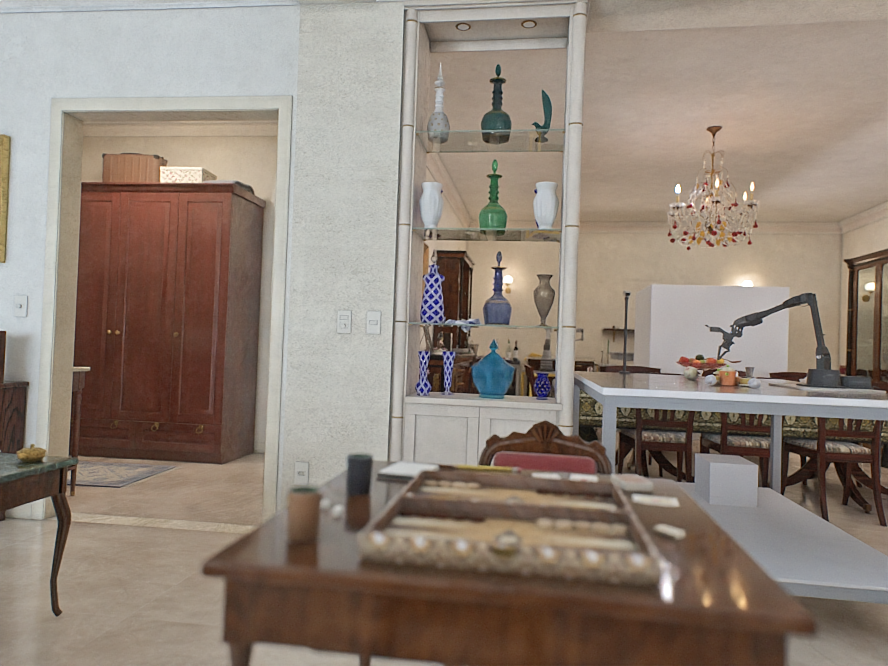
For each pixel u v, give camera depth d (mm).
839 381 2933
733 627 779
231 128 5810
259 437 5736
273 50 3413
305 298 3354
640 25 3481
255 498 4108
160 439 5206
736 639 802
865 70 4315
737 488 3410
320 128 3365
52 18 3602
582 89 3190
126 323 5276
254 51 3428
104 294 5308
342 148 3345
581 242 9691
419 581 835
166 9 3506
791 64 4249
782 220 9119
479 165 6824
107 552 3031
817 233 9211
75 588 2604
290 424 3349
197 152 5889
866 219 8471
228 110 3439
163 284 5236
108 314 5295
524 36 3559
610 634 824
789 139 5707
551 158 6484
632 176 7057
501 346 9826
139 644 2153
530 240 9802
